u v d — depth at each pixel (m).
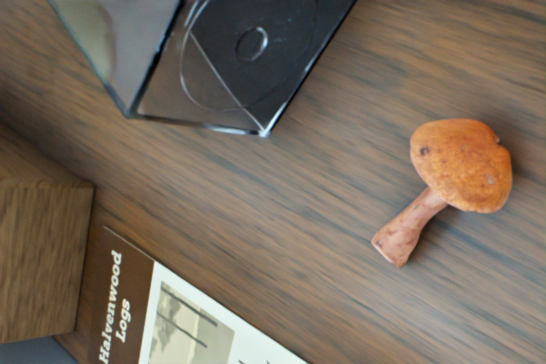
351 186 0.242
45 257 0.358
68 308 0.393
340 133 0.240
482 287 0.215
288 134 0.257
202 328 0.318
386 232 0.216
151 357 0.355
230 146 0.280
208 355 0.320
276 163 0.264
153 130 0.313
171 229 0.320
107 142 0.341
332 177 0.247
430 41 0.208
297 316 0.275
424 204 0.204
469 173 0.183
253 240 0.283
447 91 0.208
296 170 0.258
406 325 0.239
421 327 0.234
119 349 0.376
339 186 0.245
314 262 0.262
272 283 0.281
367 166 0.235
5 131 0.396
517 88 0.193
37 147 0.391
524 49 0.189
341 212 0.247
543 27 0.185
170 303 0.332
